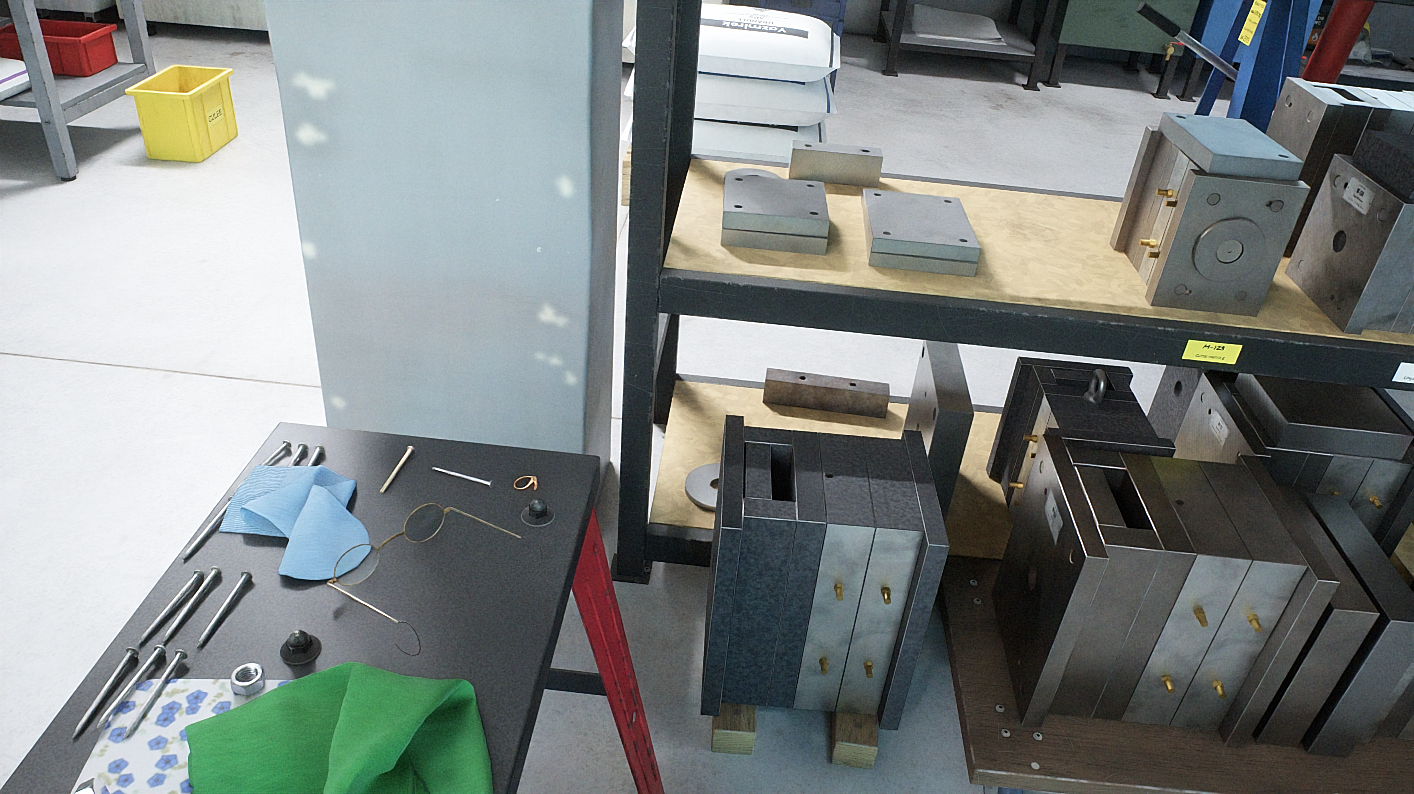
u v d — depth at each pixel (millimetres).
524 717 698
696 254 1433
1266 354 1363
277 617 757
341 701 675
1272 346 1355
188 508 1737
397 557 822
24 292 2326
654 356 1438
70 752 643
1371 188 1345
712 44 2761
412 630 757
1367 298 1349
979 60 4961
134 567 1607
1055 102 4410
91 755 638
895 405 2009
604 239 1537
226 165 3074
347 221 1410
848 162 1695
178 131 3019
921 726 1460
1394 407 1726
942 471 1613
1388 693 1206
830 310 1378
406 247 1426
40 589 1550
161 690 686
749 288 1369
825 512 1241
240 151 3182
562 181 1354
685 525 1650
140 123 3010
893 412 1986
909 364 2351
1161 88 4608
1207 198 1315
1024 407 1713
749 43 2755
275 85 3784
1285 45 2041
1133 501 1244
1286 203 1308
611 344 1776
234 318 2297
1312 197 1577
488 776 643
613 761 1370
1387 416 1547
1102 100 4506
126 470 1810
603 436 1797
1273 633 1195
